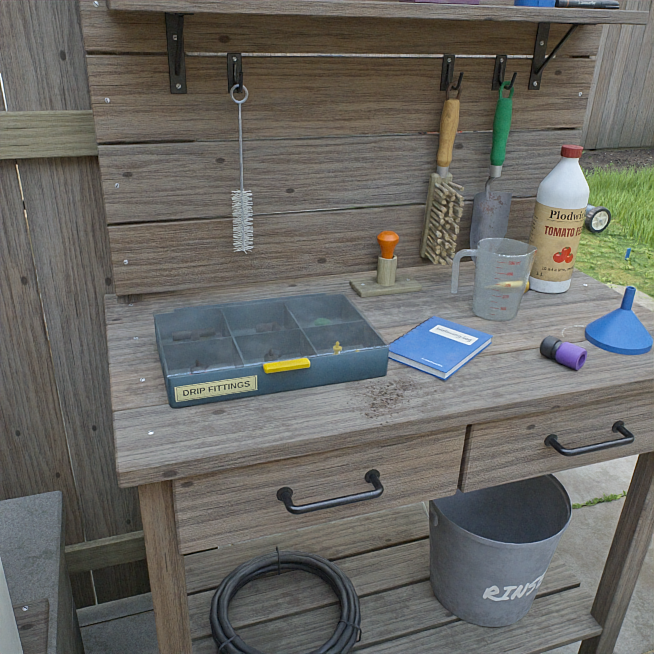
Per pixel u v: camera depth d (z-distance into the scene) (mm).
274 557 1345
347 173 1107
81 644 1358
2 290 1124
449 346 964
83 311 1186
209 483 777
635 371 944
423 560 1408
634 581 1218
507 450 922
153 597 850
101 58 914
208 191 1044
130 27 908
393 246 1137
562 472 2014
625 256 3736
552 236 1140
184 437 770
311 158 1075
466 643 1228
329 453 817
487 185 1185
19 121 1002
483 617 1244
